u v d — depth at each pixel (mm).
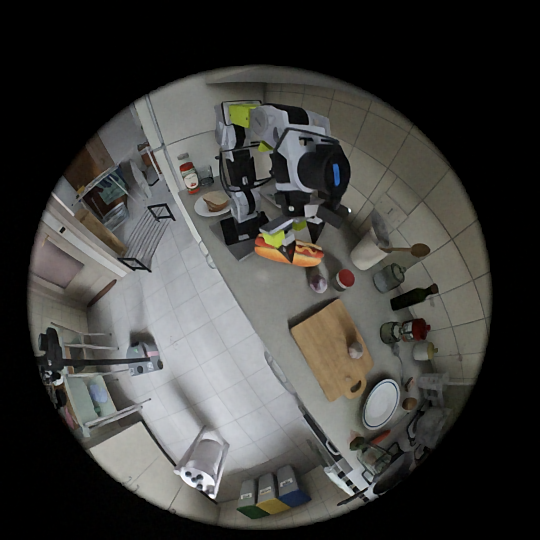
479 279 121
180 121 297
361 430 312
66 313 867
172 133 332
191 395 1095
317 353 386
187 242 1571
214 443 786
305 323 411
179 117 277
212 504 531
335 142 110
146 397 1040
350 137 272
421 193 208
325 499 407
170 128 305
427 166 137
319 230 278
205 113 312
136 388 1056
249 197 352
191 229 937
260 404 1098
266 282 463
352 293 460
